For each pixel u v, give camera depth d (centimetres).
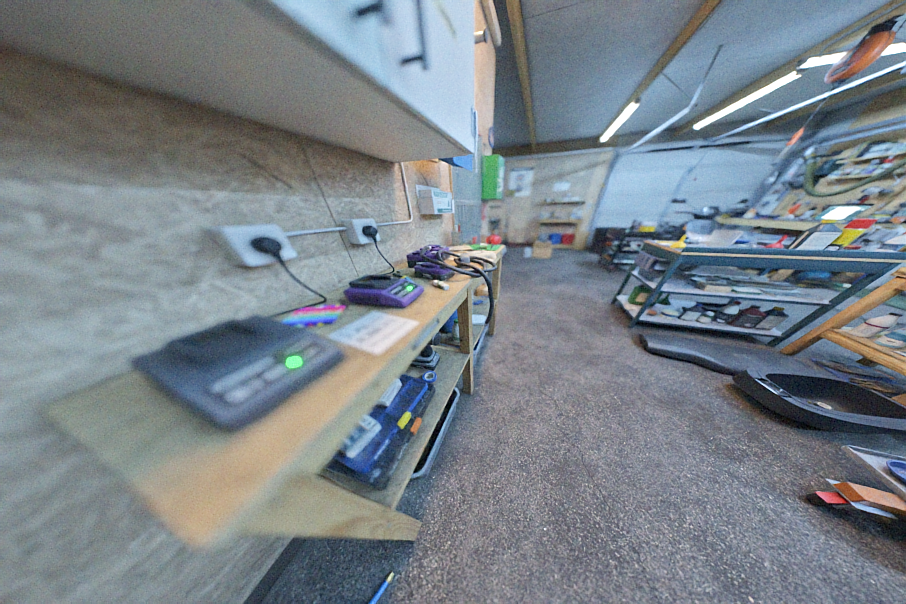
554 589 53.3
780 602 51.0
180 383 19.1
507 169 448.7
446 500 70.1
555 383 115.7
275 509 18.1
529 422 95.0
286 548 56.4
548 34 151.2
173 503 14.8
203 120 29.7
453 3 35.7
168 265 29.2
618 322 175.1
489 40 121.6
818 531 61.8
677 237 297.2
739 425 91.8
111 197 24.4
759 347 141.2
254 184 36.1
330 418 20.7
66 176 21.9
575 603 51.4
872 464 65.7
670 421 94.1
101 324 25.3
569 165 412.1
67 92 21.2
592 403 103.5
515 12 121.2
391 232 72.2
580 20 140.4
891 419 78.2
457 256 80.4
